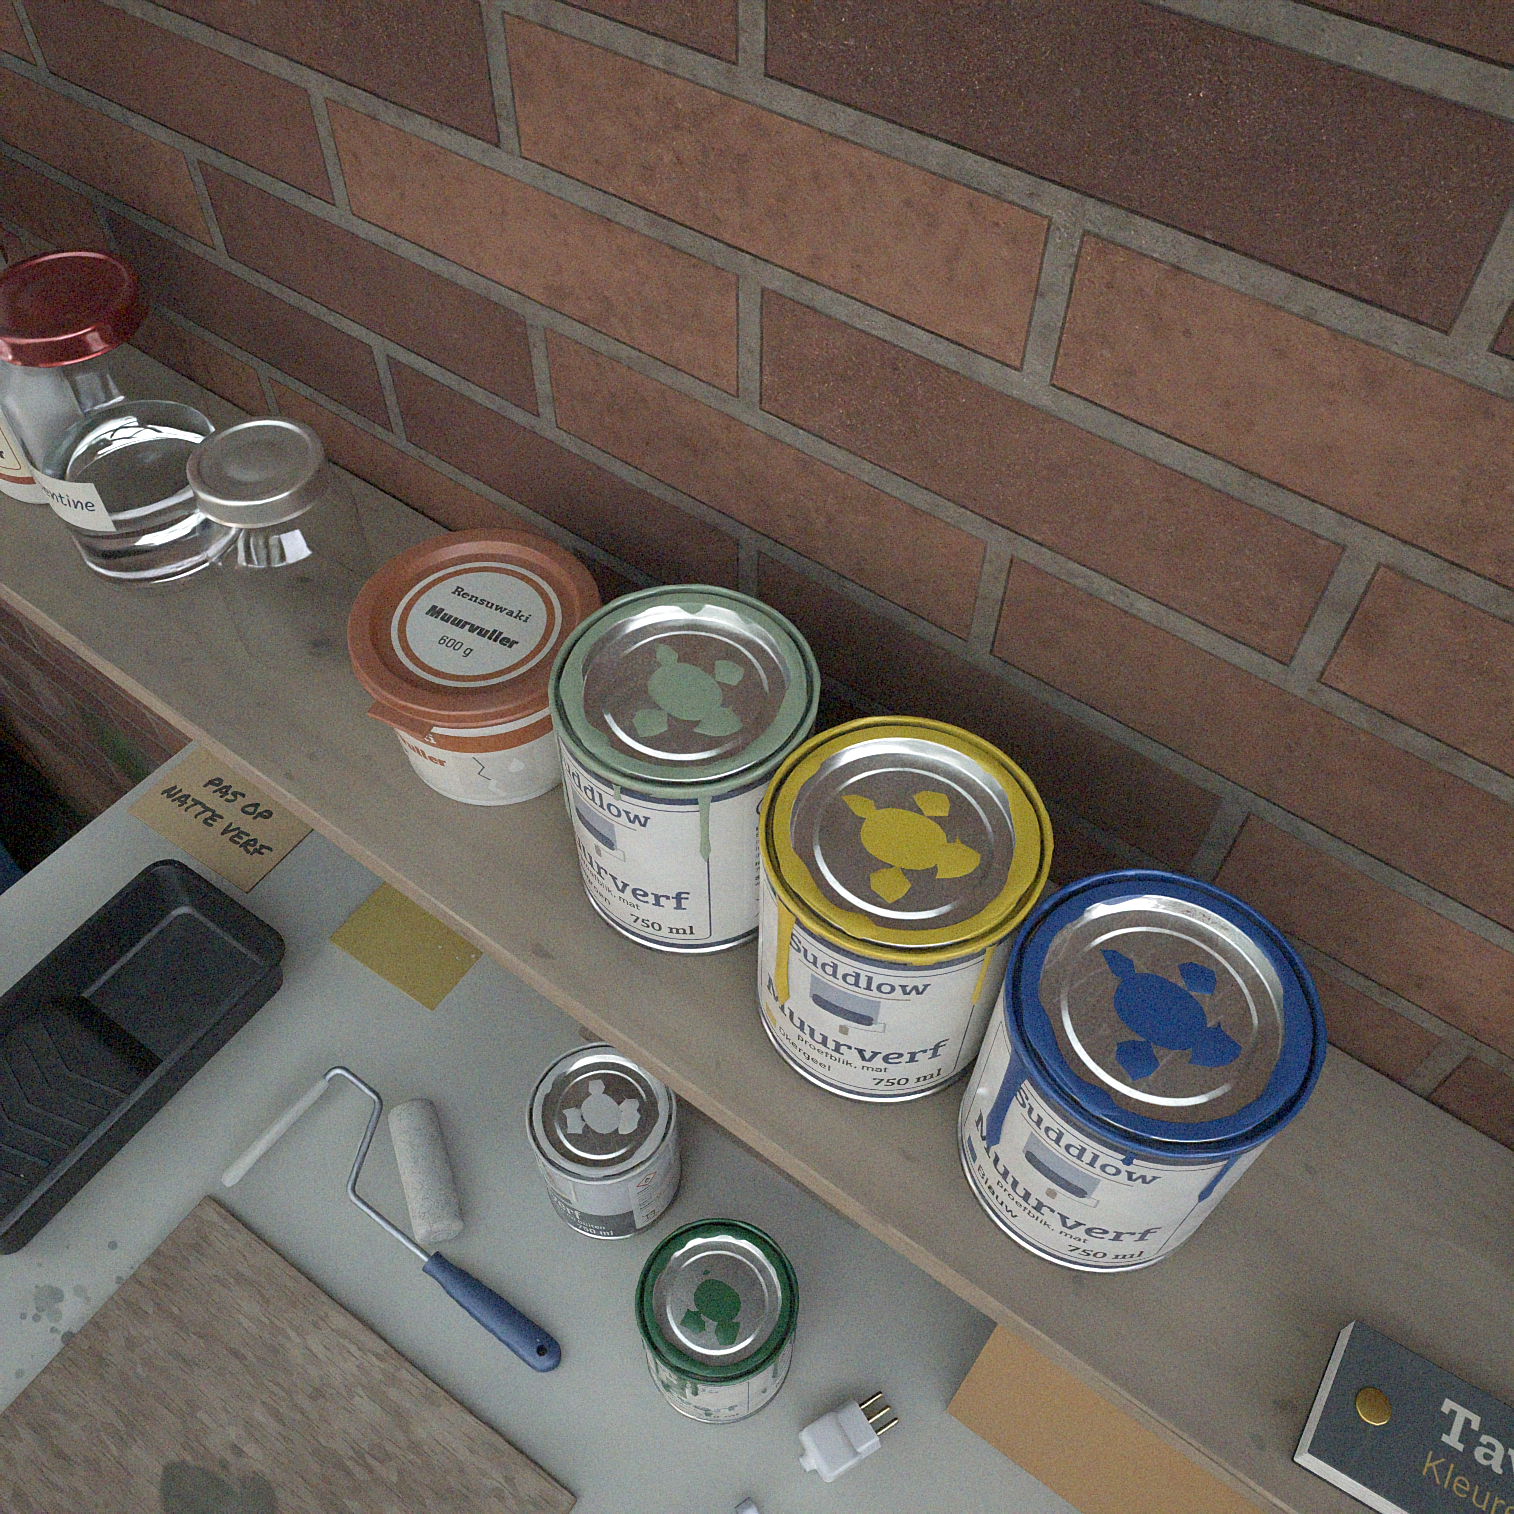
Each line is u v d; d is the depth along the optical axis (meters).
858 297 0.437
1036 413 0.424
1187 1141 0.391
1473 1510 0.421
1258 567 0.410
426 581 0.584
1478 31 0.282
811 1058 0.509
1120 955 0.434
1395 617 0.392
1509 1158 0.509
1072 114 0.351
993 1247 0.488
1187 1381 0.461
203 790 1.179
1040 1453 0.843
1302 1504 0.438
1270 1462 0.445
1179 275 0.363
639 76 0.432
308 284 0.639
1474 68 0.287
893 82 0.377
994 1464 0.867
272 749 0.621
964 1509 0.851
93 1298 0.922
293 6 0.512
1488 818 0.418
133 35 0.591
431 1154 0.954
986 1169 0.477
